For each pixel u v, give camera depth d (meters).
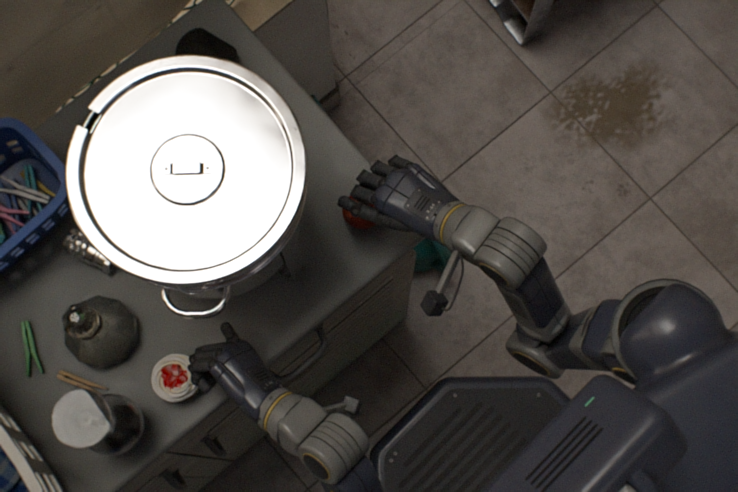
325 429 1.398
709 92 2.658
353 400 1.504
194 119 1.304
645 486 1.010
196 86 1.311
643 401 1.026
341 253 1.626
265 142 1.298
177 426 1.578
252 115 1.304
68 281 1.619
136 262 1.260
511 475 1.050
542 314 1.468
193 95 1.309
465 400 2.270
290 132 1.289
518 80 2.664
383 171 1.481
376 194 1.456
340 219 1.636
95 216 1.281
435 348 2.541
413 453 2.249
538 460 1.045
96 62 1.756
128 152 1.296
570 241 2.589
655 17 2.695
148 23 1.811
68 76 1.728
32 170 1.624
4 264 1.593
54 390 1.588
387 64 2.673
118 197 1.286
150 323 1.607
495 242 1.357
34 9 1.543
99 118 1.300
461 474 2.240
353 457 1.395
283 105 1.295
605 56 2.676
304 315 1.608
